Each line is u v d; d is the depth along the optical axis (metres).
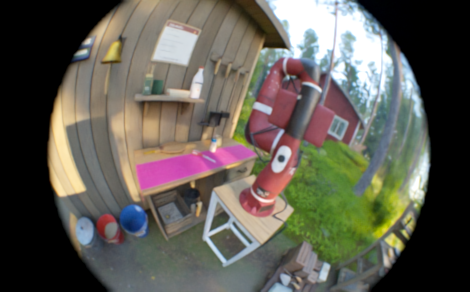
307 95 0.336
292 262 0.652
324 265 0.613
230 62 0.806
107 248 0.294
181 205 1.081
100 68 0.181
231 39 0.697
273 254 0.954
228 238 1.052
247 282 0.620
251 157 1.105
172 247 0.747
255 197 0.524
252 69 1.075
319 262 0.677
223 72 0.873
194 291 0.423
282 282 0.556
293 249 0.871
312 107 0.347
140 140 0.654
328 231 1.182
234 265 0.778
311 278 0.510
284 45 0.936
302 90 0.348
